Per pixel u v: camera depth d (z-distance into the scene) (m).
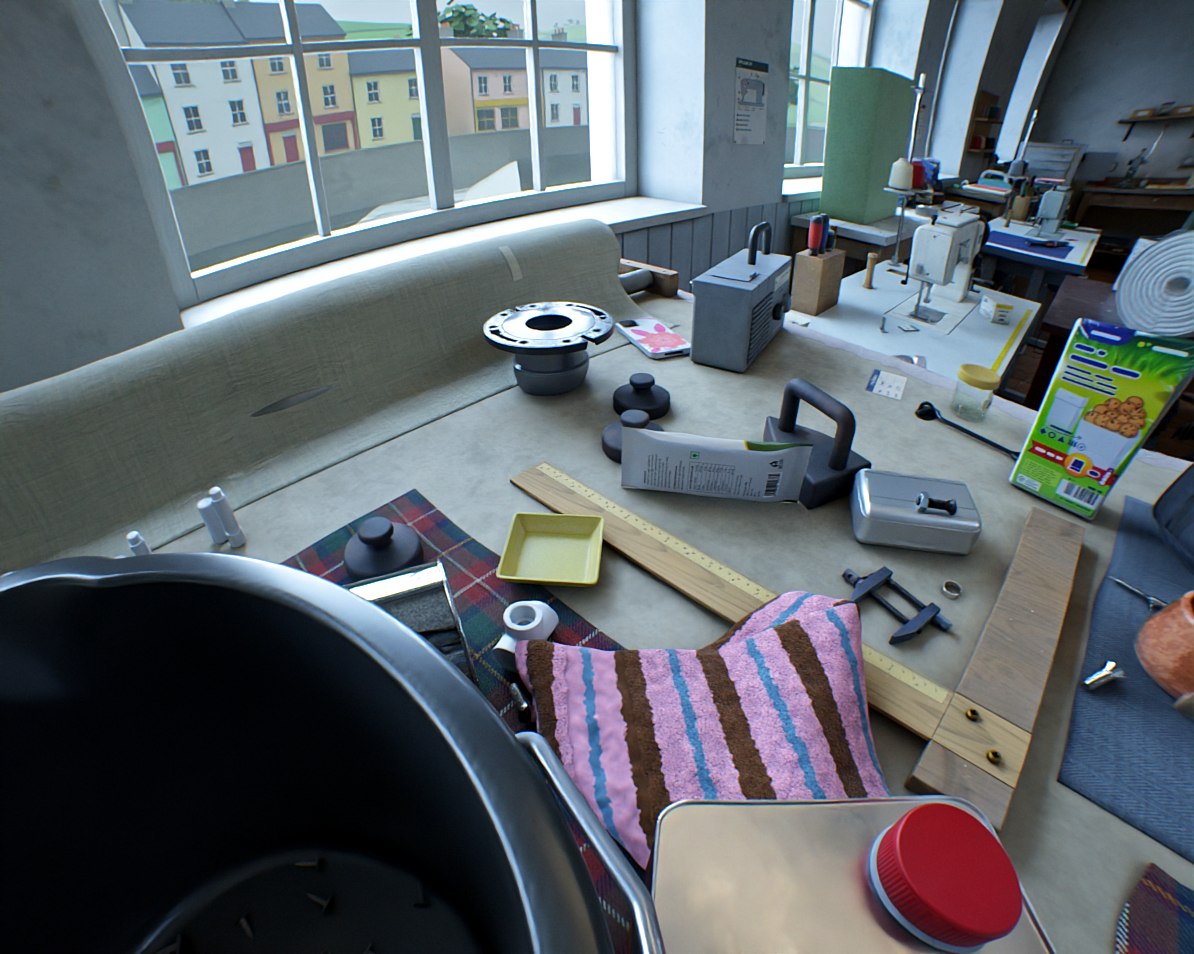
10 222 0.641
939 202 2.731
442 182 1.404
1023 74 4.765
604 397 0.781
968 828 0.123
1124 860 0.263
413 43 1.169
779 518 0.555
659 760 0.318
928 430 0.683
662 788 0.302
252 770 0.252
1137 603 0.411
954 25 3.248
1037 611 0.397
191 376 0.633
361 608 0.182
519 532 0.535
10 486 0.511
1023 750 0.302
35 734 0.193
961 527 0.466
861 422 0.705
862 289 1.516
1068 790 0.294
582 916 0.102
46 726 0.195
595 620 0.460
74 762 0.206
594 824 0.122
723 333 0.809
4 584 0.186
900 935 0.118
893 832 0.127
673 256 1.718
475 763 0.135
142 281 0.794
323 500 0.608
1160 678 0.332
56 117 0.631
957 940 0.110
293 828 0.282
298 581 0.192
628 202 1.750
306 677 0.206
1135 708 0.333
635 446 0.575
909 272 1.270
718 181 1.717
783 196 2.009
